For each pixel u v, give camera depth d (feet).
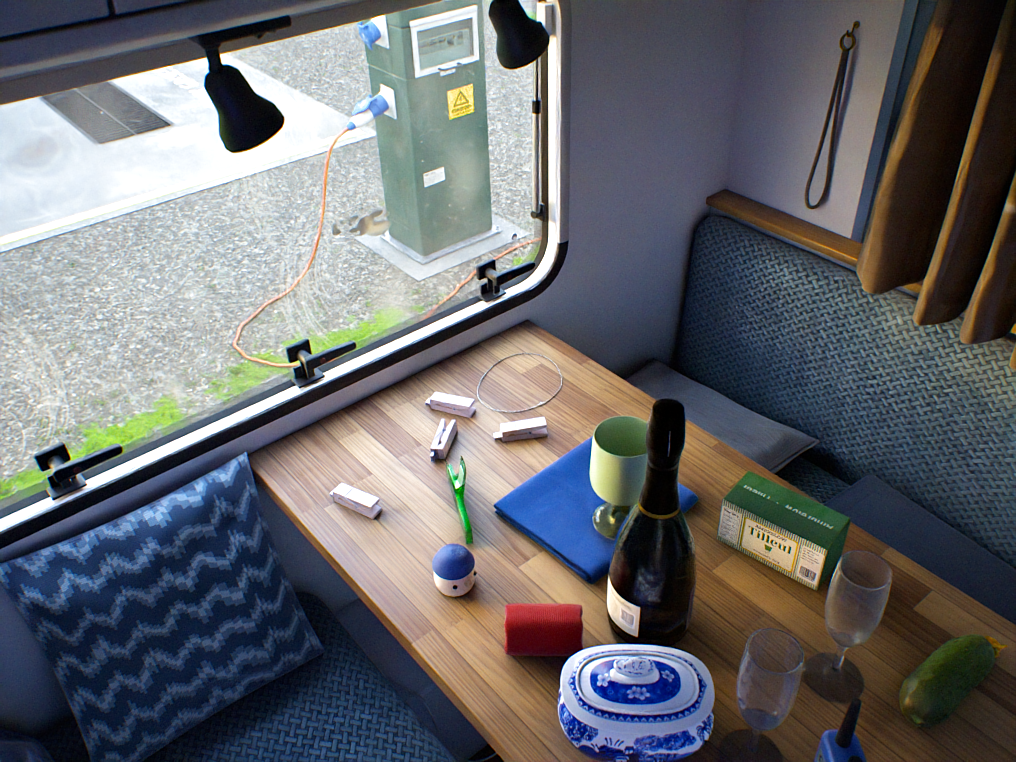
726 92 5.451
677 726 2.840
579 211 5.089
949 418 4.810
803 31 5.011
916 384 4.889
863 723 3.129
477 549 3.806
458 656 3.387
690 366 6.203
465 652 3.400
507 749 3.086
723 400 5.609
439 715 5.166
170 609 3.958
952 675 3.100
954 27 3.832
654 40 4.854
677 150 5.403
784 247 5.381
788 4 5.016
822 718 3.147
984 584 4.523
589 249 5.296
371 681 4.386
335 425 4.484
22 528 3.755
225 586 4.058
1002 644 3.370
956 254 4.219
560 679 3.296
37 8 2.103
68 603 3.735
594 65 4.655
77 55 2.243
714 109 5.451
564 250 5.133
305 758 4.072
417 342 4.729
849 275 5.106
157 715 3.961
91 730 3.857
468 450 4.307
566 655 3.295
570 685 2.953
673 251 5.847
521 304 5.115
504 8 3.225
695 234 5.789
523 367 4.825
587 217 5.156
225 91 2.698
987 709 3.162
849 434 5.344
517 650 3.283
